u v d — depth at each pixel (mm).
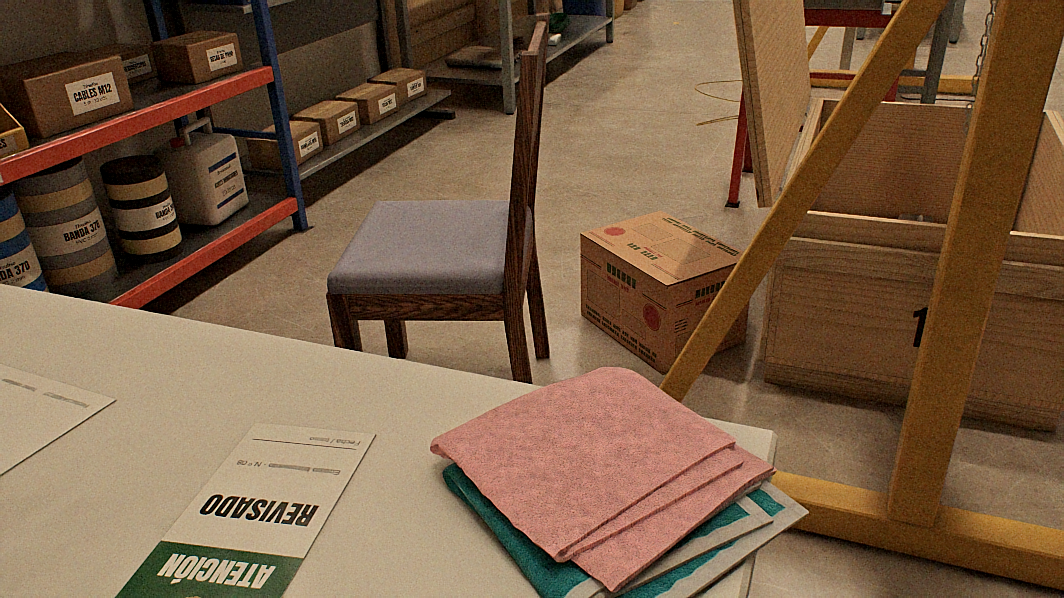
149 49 2710
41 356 567
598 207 3258
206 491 438
